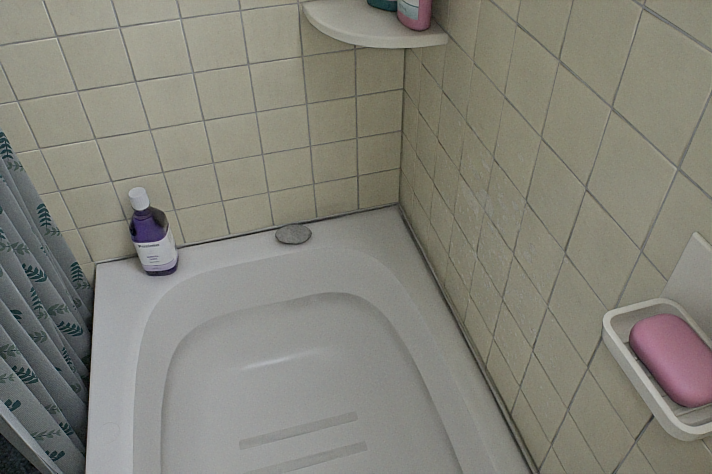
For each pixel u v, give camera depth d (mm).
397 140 1395
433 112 1147
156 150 1240
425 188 1294
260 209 1424
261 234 1457
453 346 1205
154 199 1321
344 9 1075
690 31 491
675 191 548
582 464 834
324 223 1482
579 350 783
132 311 1286
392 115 1342
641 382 504
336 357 1587
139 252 1302
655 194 577
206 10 1070
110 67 1092
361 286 1482
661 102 543
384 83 1279
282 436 1437
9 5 971
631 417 692
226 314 1473
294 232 1418
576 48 655
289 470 1374
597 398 761
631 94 581
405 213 1494
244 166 1327
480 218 1026
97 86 1109
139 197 1221
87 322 1408
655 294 607
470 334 1196
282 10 1109
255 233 1459
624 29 571
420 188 1329
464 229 1112
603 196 662
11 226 1034
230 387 1528
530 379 954
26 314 1021
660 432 642
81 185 1244
